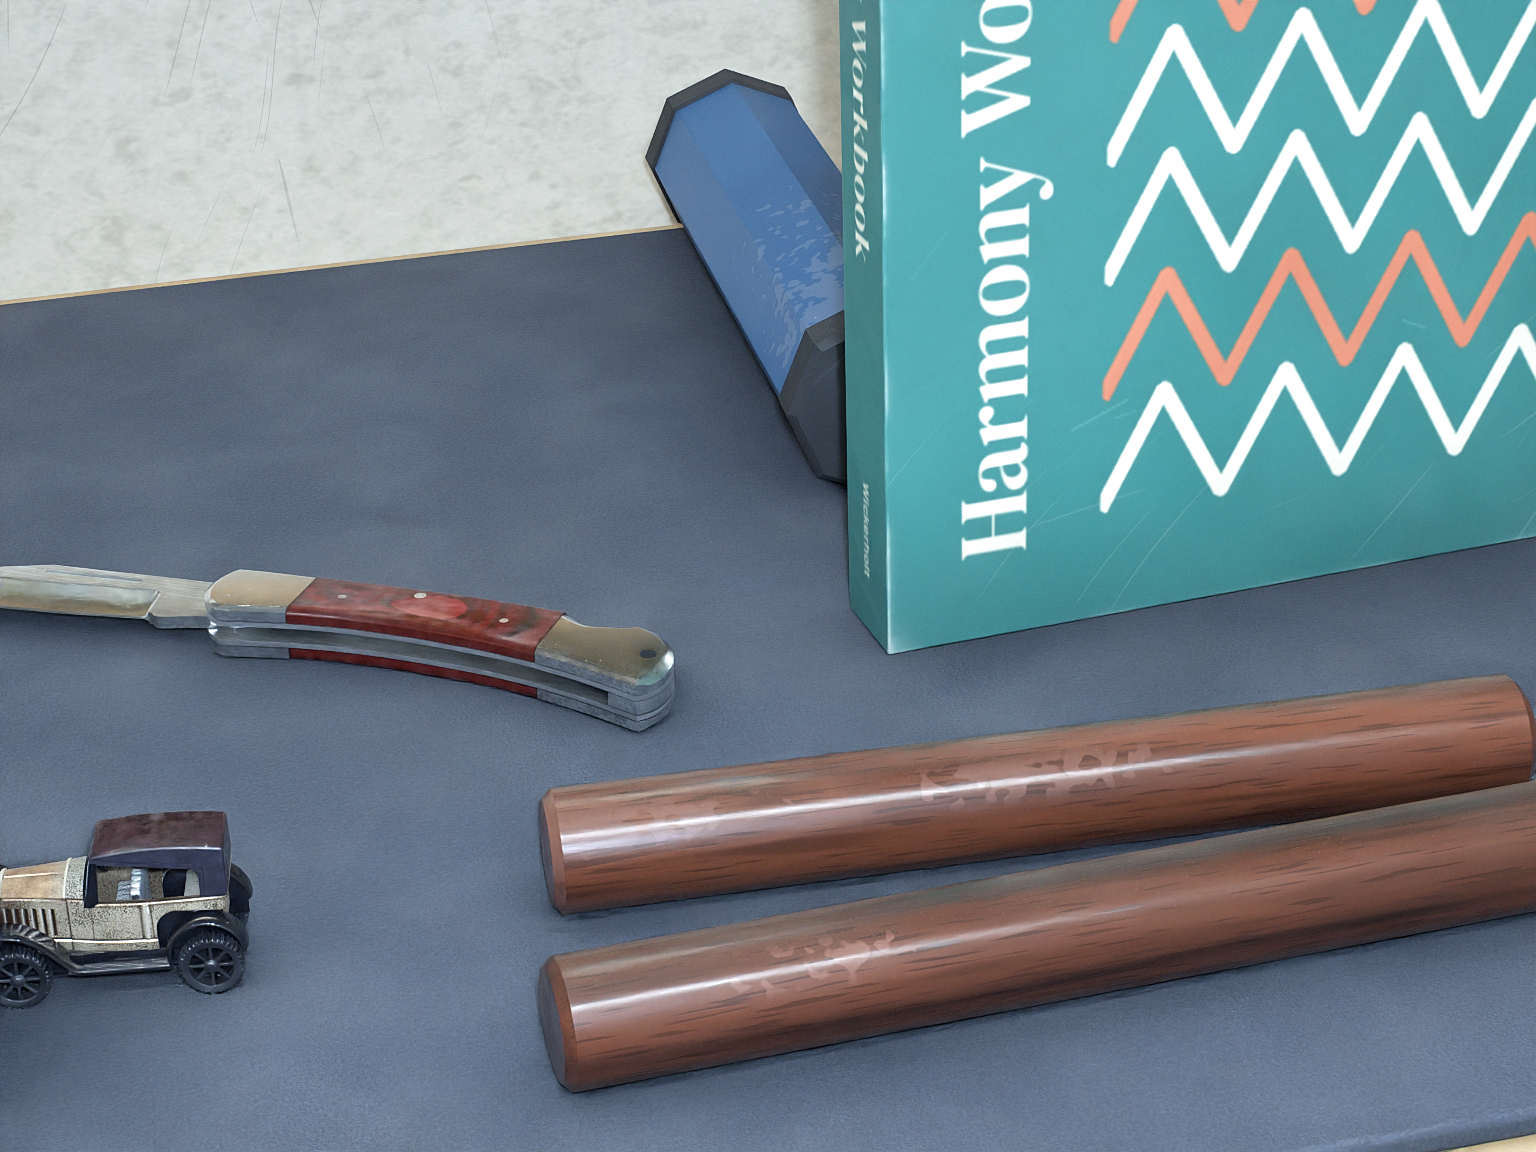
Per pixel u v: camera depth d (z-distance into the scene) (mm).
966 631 737
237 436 852
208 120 975
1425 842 613
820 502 806
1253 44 697
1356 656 727
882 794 636
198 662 740
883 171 682
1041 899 596
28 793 689
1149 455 732
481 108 994
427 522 802
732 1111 581
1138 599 748
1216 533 747
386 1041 603
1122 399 724
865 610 743
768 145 905
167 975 625
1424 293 738
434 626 724
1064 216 700
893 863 641
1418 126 719
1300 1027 599
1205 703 709
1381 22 705
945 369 706
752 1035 582
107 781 692
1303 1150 566
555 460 833
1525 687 712
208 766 697
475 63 987
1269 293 724
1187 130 701
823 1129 575
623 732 705
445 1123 580
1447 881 612
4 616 763
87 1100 589
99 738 709
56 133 965
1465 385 752
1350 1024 600
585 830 627
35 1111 587
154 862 609
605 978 577
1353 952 621
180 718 716
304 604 734
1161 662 727
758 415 855
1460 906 615
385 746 703
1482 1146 575
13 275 981
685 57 1003
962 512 723
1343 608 748
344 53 976
